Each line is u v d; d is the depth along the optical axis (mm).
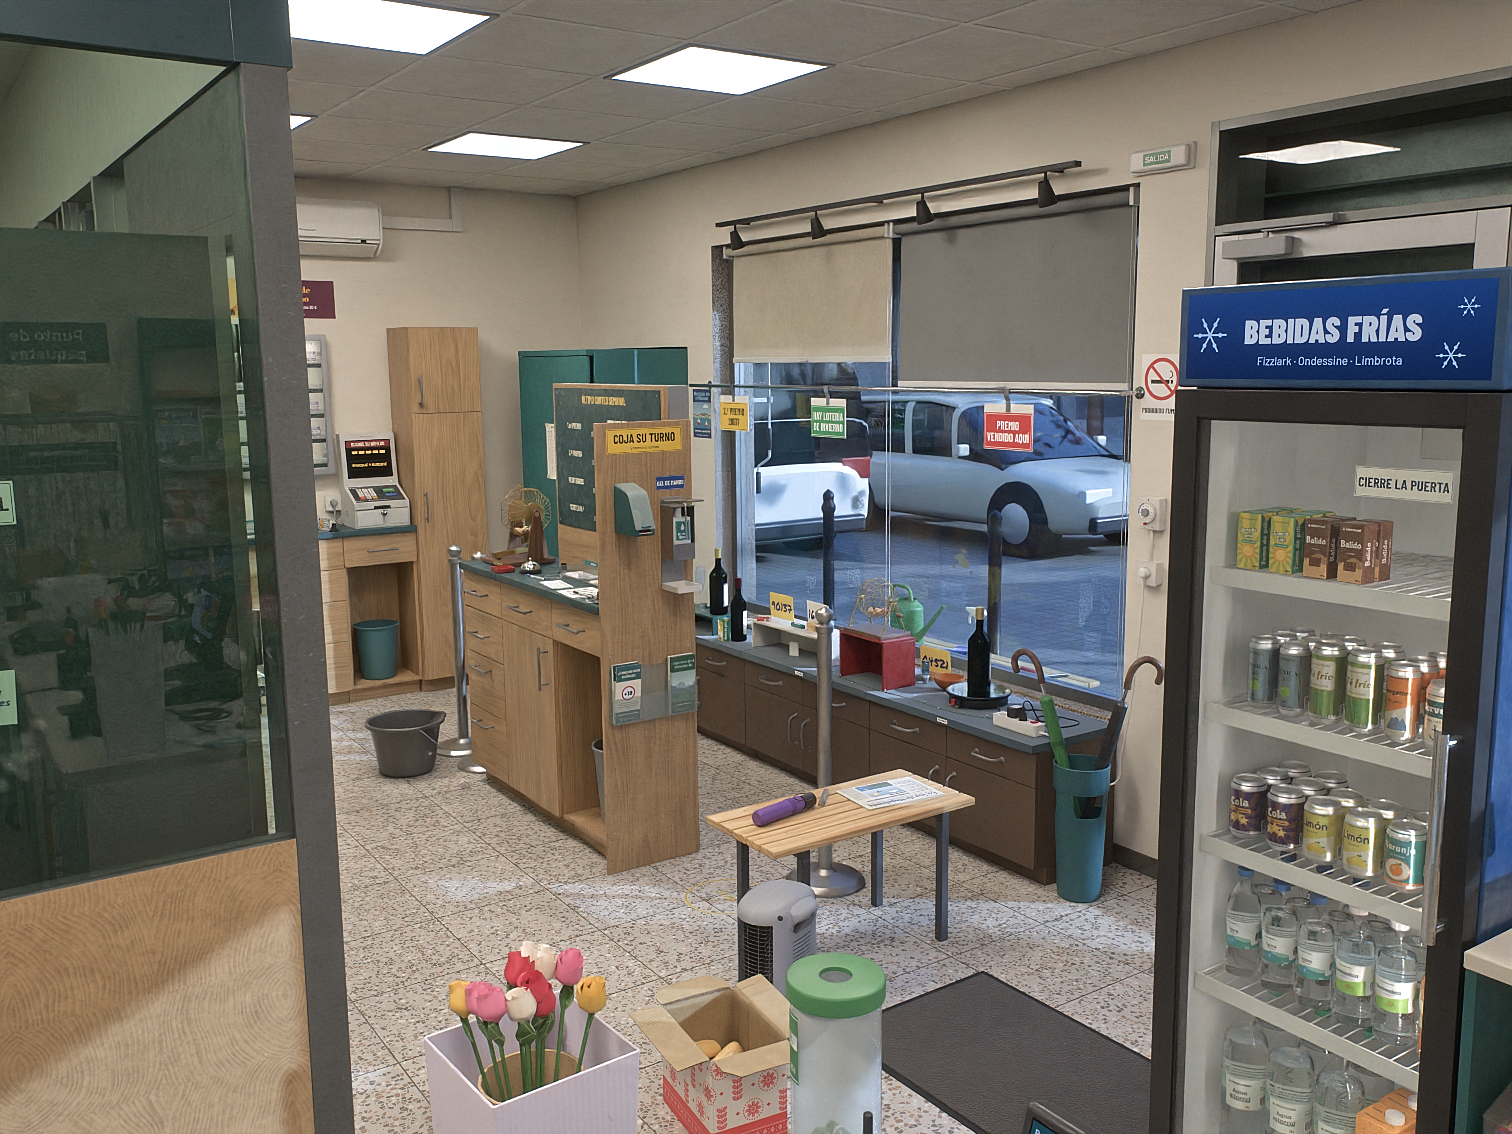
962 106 4970
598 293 7579
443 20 3688
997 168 4849
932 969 3889
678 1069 2897
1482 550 1954
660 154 6159
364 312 7075
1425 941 2025
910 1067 3344
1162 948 2535
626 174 6792
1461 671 1998
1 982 1999
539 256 7609
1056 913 4269
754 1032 3176
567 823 5061
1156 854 4535
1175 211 4216
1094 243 4607
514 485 7695
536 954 1227
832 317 5889
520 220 7517
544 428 6983
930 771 4794
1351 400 2103
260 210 2073
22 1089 2035
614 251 7369
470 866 4723
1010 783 4497
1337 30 3711
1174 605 2431
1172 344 4274
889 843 4895
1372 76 3639
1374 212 3669
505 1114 1112
